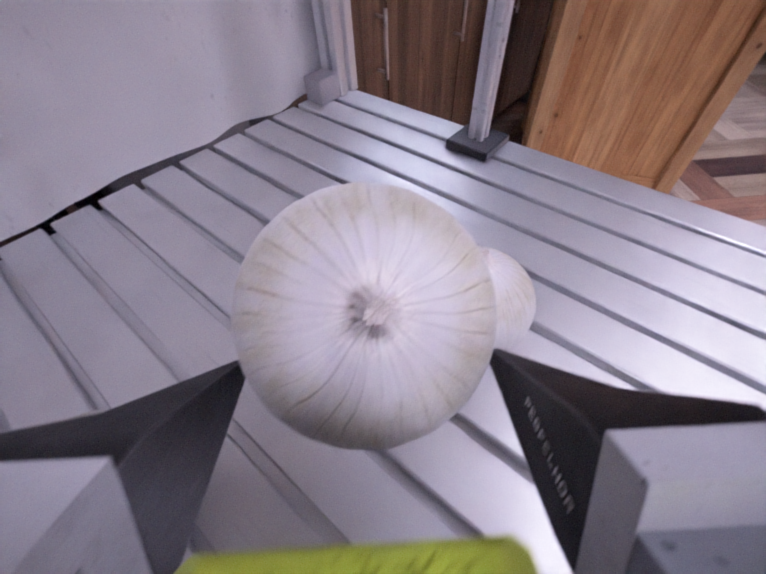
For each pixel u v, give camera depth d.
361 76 1.093
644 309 0.304
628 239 0.366
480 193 0.413
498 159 0.463
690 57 1.208
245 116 0.538
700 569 0.052
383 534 0.209
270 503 0.221
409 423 0.098
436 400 0.097
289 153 0.482
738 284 0.326
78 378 0.291
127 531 0.064
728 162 1.781
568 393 0.083
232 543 0.208
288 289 0.091
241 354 0.102
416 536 0.208
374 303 0.080
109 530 0.060
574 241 0.359
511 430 0.244
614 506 0.062
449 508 0.220
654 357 0.276
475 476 0.227
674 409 0.073
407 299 0.090
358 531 0.210
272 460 0.237
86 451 0.066
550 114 1.427
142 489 0.069
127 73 0.405
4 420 0.271
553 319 0.301
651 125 1.387
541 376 0.095
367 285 0.087
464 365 0.098
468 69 1.534
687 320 0.296
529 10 1.697
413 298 0.091
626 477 0.059
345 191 0.104
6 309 0.323
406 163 0.456
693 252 0.345
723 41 1.157
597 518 0.067
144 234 0.383
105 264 0.356
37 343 0.299
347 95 0.589
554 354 0.280
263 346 0.094
